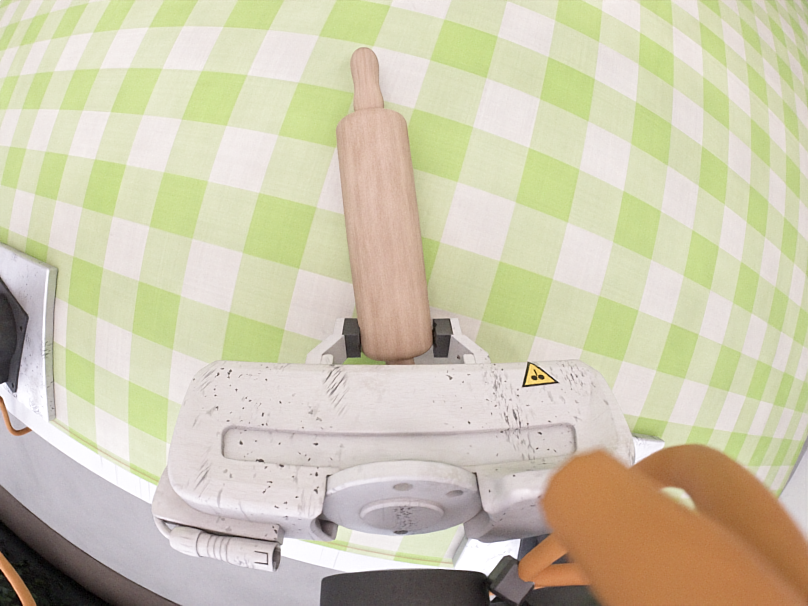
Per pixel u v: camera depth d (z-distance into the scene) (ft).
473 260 0.723
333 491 0.343
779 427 0.859
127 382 0.713
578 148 0.707
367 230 0.576
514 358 0.751
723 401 0.811
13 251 0.615
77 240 0.665
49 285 0.642
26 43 0.553
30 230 0.648
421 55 0.667
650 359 0.773
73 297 0.680
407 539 0.794
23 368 0.647
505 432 0.430
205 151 0.667
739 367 0.802
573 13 0.664
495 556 0.768
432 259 0.719
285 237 0.699
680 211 0.735
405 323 0.594
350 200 0.585
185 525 0.331
